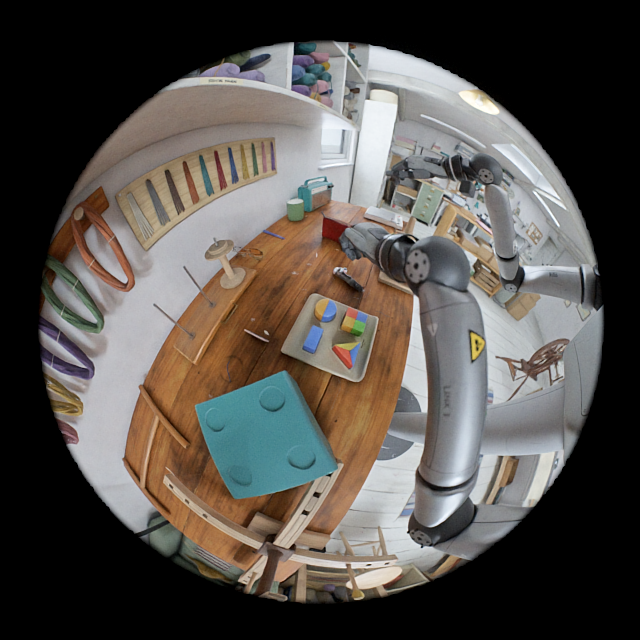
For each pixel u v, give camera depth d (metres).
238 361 0.330
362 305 0.420
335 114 0.194
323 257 0.512
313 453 0.148
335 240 0.553
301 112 0.176
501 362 1.067
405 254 0.137
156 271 0.260
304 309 0.386
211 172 0.245
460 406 0.083
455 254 0.095
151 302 0.273
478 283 1.571
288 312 0.399
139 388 0.232
